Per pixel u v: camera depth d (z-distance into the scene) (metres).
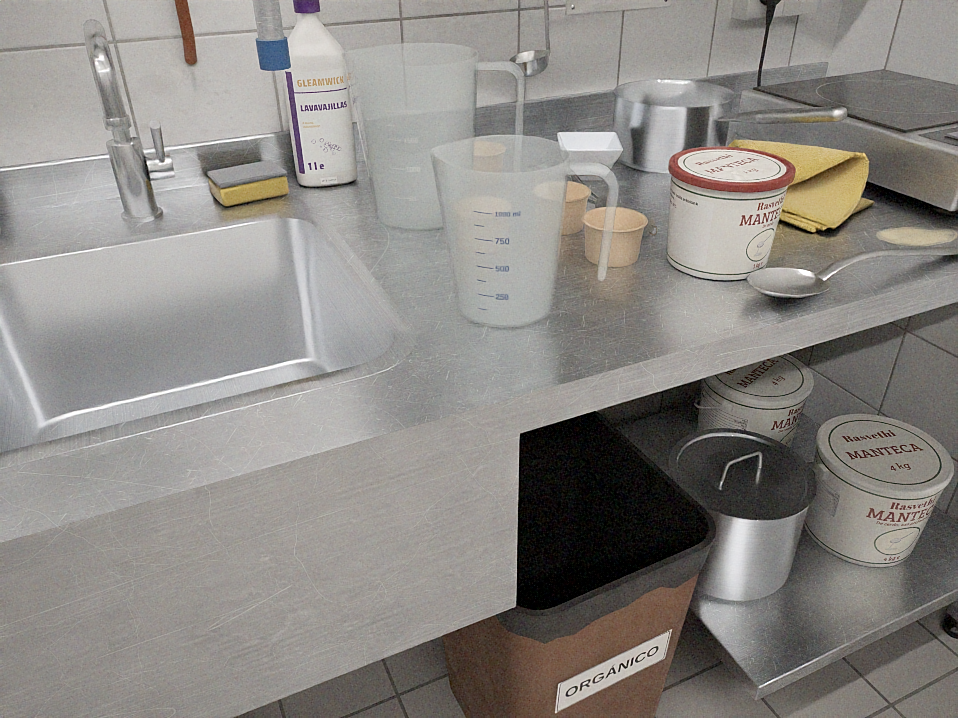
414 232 0.953
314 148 1.068
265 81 1.103
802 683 1.412
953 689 1.398
